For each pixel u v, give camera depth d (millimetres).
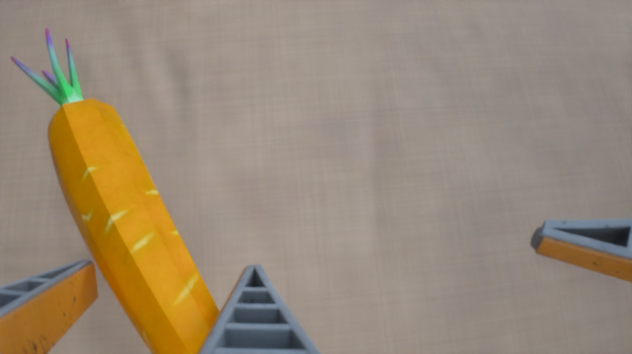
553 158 285
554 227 121
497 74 303
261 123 285
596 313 253
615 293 257
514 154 284
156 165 273
